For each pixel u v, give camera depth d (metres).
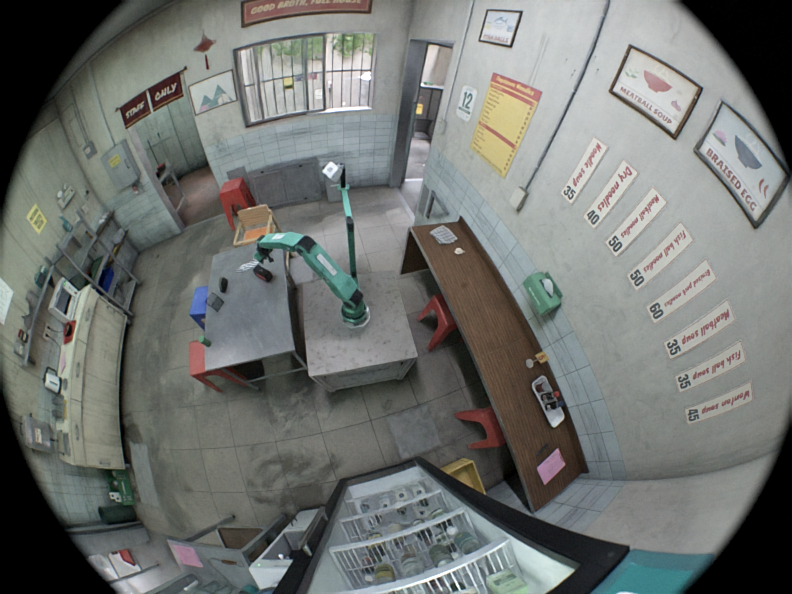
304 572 0.252
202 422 1.340
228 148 1.808
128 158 1.001
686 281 0.378
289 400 1.615
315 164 2.472
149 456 0.962
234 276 1.310
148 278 1.891
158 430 1.143
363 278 1.437
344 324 1.220
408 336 1.280
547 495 0.808
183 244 2.231
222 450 1.271
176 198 2.725
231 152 1.869
